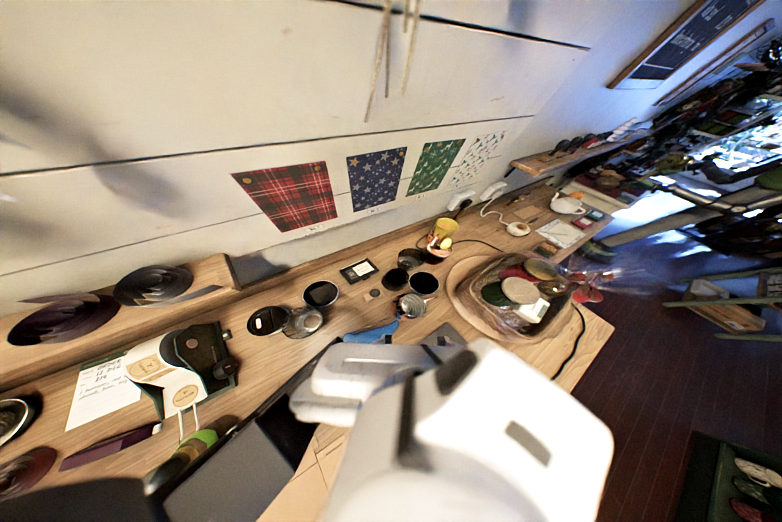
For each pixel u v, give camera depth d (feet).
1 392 1.096
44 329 0.624
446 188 1.634
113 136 0.437
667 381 3.959
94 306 0.702
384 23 0.414
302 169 0.760
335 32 0.464
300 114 0.585
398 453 0.205
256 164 0.654
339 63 0.521
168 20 0.346
